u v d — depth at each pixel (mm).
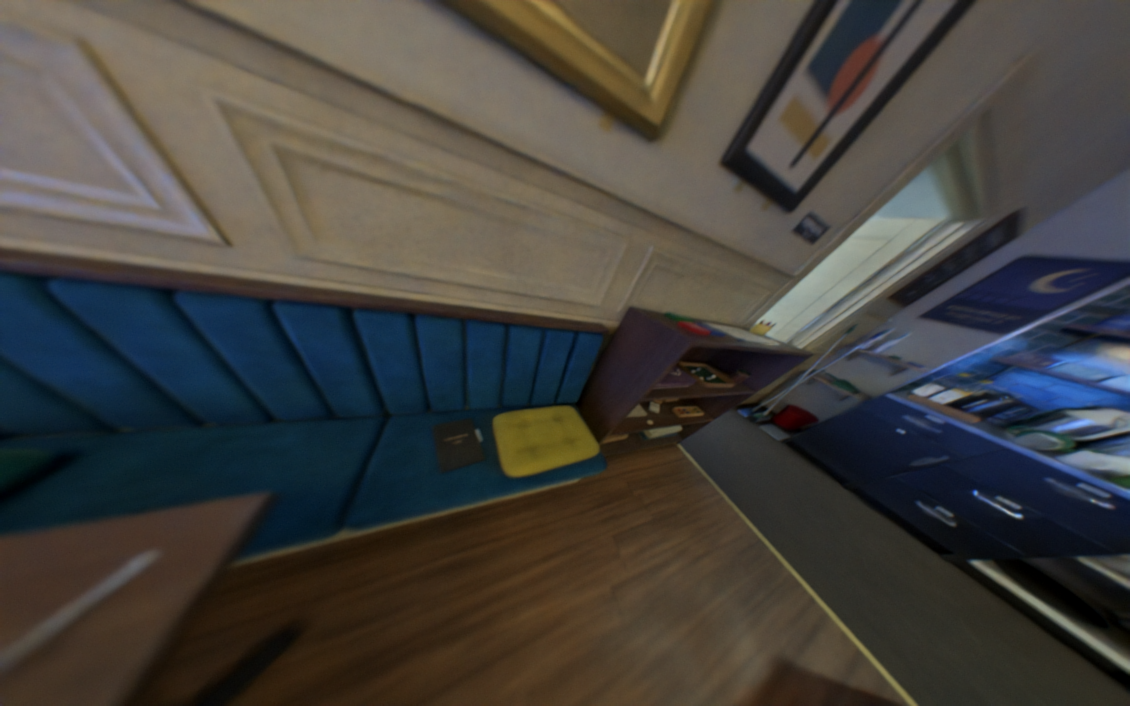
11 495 401
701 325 765
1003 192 988
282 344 511
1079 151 943
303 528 459
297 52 301
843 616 902
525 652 625
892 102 586
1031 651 965
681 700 620
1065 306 1260
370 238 488
